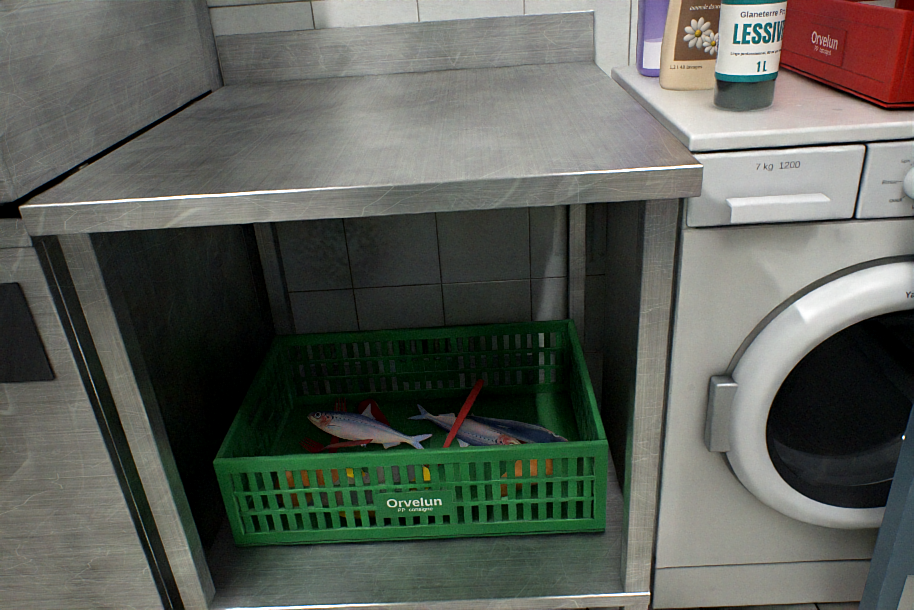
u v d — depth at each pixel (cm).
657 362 86.4
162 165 87.1
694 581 122.4
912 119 87.6
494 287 161.2
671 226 78.5
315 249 157.3
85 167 88.7
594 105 101.8
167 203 75.4
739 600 124.4
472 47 137.1
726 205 91.3
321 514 113.6
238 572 112.5
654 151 78.7
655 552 120.3
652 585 124.2
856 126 87.0
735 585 122.8
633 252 125.0
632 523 98.0
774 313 99.7
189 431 116.7
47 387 87.2
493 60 138.1
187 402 116.5
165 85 114.7
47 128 82.7
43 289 81.2
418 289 161.6
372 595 106.8
